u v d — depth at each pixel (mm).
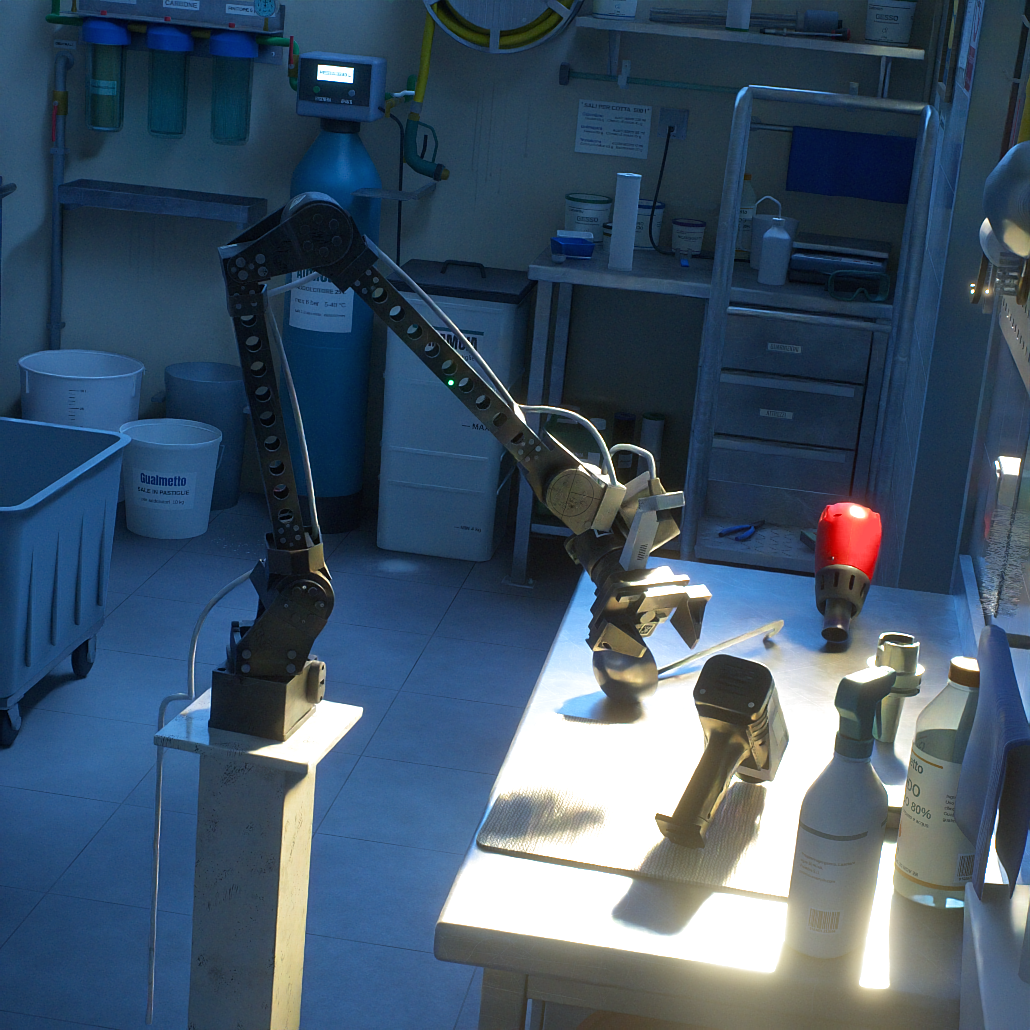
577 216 5668
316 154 5618
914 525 4130
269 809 2174
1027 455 2195
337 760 4331
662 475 5996
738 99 4290
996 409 2802
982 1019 1486
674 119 5615
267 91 5871
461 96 5787
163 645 4897
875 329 4611
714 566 2896
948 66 4777
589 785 2111
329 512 5855
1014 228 1981
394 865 3880
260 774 2166
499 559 5782
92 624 4586
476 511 5690
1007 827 1697
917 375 4584
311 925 3625
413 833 4021
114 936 3526
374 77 5526
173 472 5626
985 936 1597
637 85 5702
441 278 5611
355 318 5719
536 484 2176
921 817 1897
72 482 4279
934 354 4031
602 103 5726
